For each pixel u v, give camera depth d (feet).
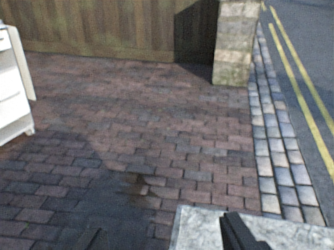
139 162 7.625
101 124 9.132
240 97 10.730
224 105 10.216
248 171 7.377
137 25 12.968
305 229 2.077
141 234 5.822
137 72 12.612
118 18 12.925
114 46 13.635
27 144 8.238
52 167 7.452
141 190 6.798
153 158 7.760
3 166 7.488
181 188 6.877
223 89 11.292
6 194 6.711
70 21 13.359
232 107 10.104
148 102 10.361
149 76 12.309
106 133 8.716
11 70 7.485
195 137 8.588
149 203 6.475
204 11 12.250
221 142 8.395
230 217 0.375
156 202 6.496
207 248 1.939
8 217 6.189
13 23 13.839
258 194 6.743
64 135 8.621
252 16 10.199
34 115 9.542
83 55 14.034
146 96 10.746
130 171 7.336
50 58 13.786
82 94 10.846
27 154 7.879
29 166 7.482
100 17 13.047
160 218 6.140
